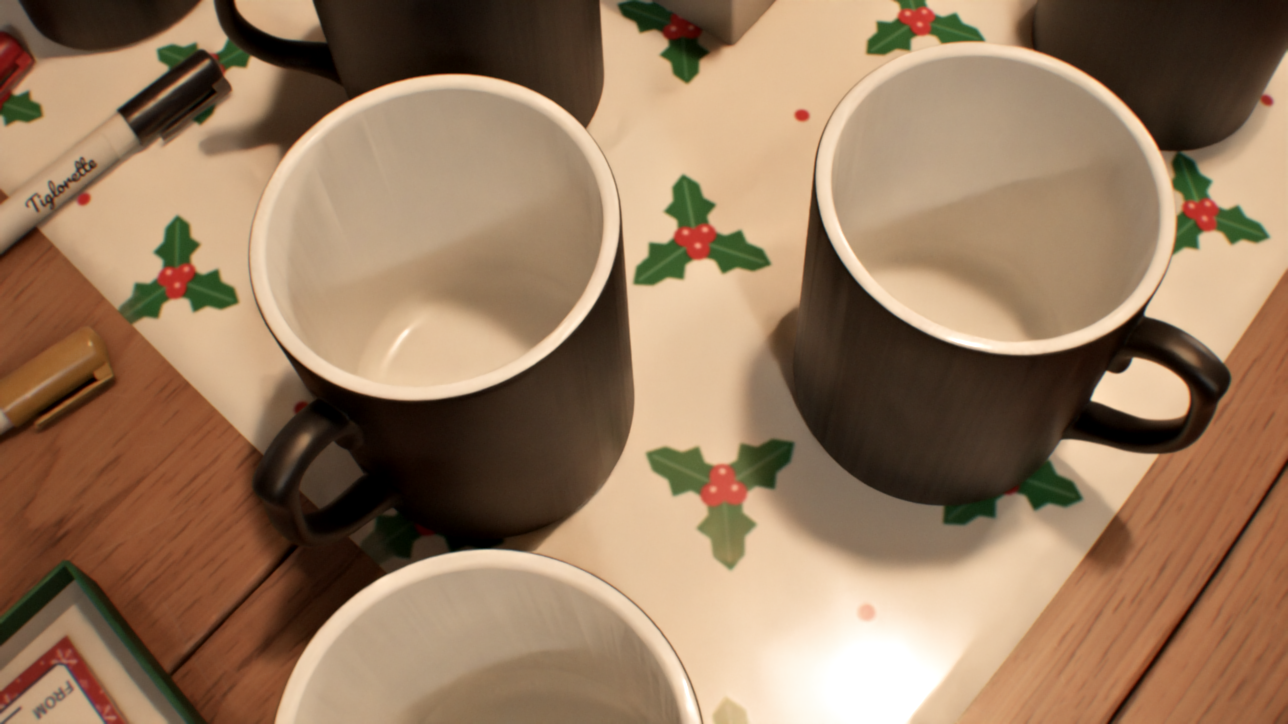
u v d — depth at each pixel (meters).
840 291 0.298
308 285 0.328
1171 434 0.315
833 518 0.365
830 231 0.292
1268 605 0.350
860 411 0.332
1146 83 0.384
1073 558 0.358
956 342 0.280
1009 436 0.320
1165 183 0.296
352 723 0.286
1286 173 0.408
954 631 0.350
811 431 0.376
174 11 0.438
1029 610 0.352
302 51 0.391
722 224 0.404
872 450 0.345
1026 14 0.436
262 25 0.442
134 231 0.409
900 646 0.349
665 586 0.358
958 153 0.348
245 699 0.347
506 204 0.354
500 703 0.339
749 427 0.377
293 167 0.304
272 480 0.285
